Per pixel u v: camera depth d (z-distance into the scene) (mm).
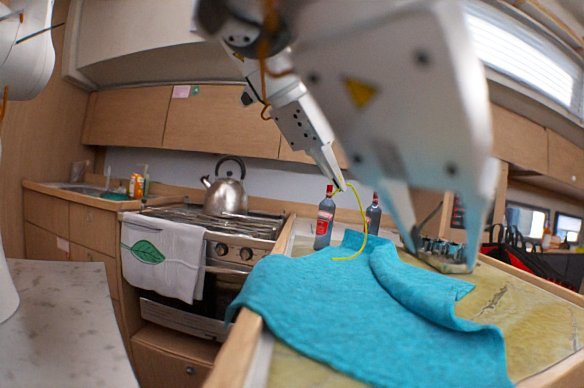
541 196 1287
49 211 749
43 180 906
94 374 147
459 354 182
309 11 74
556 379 83
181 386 759
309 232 846
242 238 706
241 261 777
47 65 195
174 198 1147
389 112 101
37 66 173
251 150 1151
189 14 806
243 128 1147
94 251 744
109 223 736
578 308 211
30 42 139
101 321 236
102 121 1172
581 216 1267
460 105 74
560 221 1268
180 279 696
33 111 738
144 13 798
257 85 367
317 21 76
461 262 537
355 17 69
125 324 754
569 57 565
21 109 648
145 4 777
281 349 203
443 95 77
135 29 833
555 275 452
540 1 435
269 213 1148
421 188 1139
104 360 173
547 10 415
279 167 1327
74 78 937
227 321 288
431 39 63
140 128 1165
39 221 755
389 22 68
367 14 67
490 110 884
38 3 120
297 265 442
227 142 1153
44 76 199
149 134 1164
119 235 736
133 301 817
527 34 606
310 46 99
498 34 660
